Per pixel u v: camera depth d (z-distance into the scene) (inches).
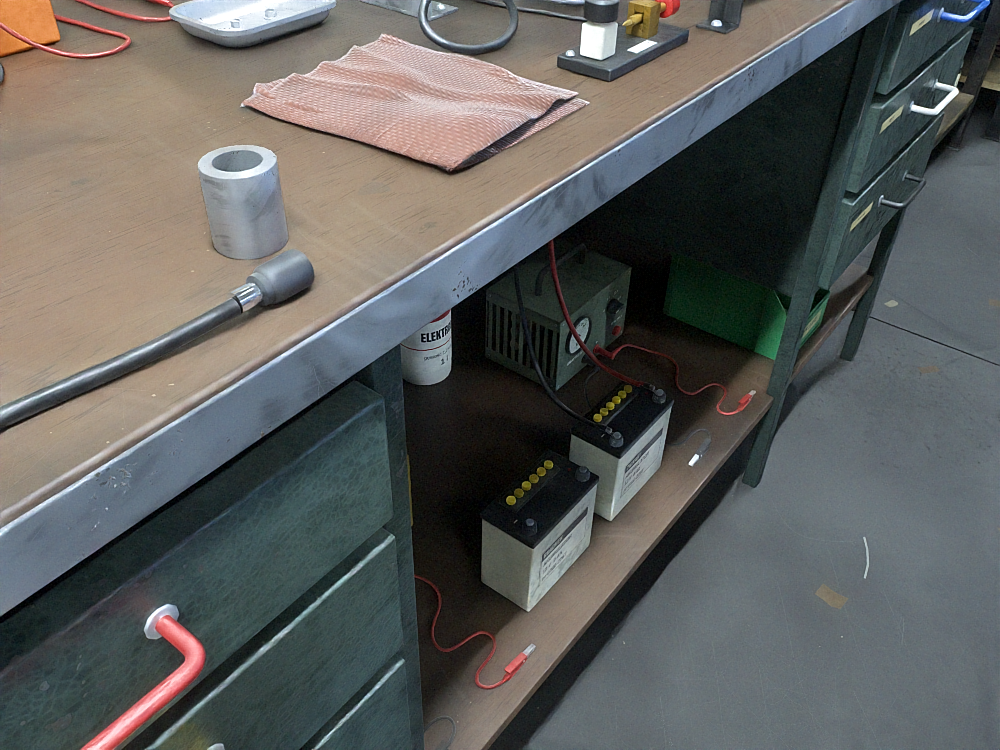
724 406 54.39
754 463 58.79
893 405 67.00
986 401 67.62
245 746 20.31
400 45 26.54
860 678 48.89
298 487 17.97
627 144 22.80
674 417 53.49
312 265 17.56
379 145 21.49
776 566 54.82
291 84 24.15
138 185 19.99
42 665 14.37
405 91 23.94
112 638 15.42
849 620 51.84
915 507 58.93
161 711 17.33
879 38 41.27
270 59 26.30
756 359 58.12
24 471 13.03
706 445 50.92
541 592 42.58
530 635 41.37
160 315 16.14
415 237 18.49
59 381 14.14
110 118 22.78
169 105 23.50
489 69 24.97
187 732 18.29
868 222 52.10
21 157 20.95
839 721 46.87
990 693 48.35
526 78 25.58
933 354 72.09
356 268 17.52
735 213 51.07
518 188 20.30
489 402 54.17
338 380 17.09
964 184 95.95
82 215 18.89
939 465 62.08
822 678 48.83
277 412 16.03
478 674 39.54
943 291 79.40
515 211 19.79
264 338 15.67
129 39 26.88
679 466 50.25
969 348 72.84
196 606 16.89
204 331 15.41
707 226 52.65
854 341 69.89
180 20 26.99
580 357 55.52
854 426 65.05
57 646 14.47
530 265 56.11
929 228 88.25
